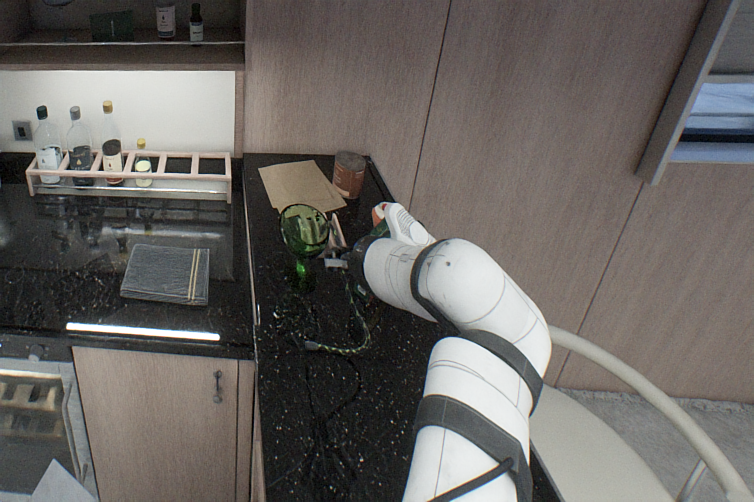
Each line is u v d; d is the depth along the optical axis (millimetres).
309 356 762
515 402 296
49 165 1292
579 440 833
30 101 1351
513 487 261
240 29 1131
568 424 858
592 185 1258
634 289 1376
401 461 621
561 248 1349
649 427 1450
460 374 312
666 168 1214
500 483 260
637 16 1075
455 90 1197
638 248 1319
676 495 1292
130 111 1325
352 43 1180
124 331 903
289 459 629
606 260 1347
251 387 930
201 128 1319
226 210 1220
